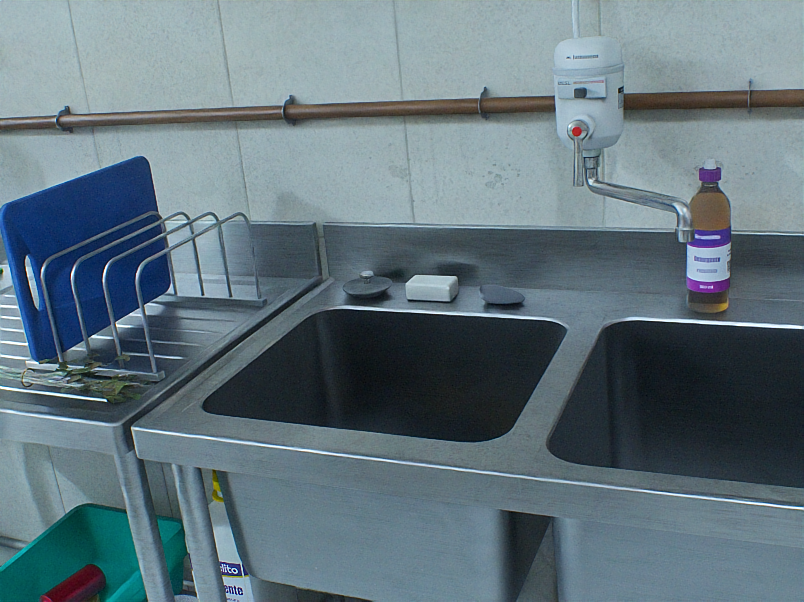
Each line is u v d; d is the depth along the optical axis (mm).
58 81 1769
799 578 955
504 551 1139
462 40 1450
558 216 1494
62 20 1716
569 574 1070
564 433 1133
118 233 1530
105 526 1946
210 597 1277
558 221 1497
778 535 892
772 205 1364
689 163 1388
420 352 1510
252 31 1579
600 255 1471
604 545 1028
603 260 1472
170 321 1559
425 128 1525
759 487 925
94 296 1483
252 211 1708
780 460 1362
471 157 1514
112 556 1955
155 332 1516
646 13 1335
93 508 1950
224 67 1624
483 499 1006
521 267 1529
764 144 1338
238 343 1436
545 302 1470
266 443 1098
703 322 1342
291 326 1474
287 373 1457
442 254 1574
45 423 1227
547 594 1767
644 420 1423
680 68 1345
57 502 2212
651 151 1403
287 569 1262
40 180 1873
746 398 1352
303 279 1691
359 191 1612
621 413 1421
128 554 1936
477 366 1479
